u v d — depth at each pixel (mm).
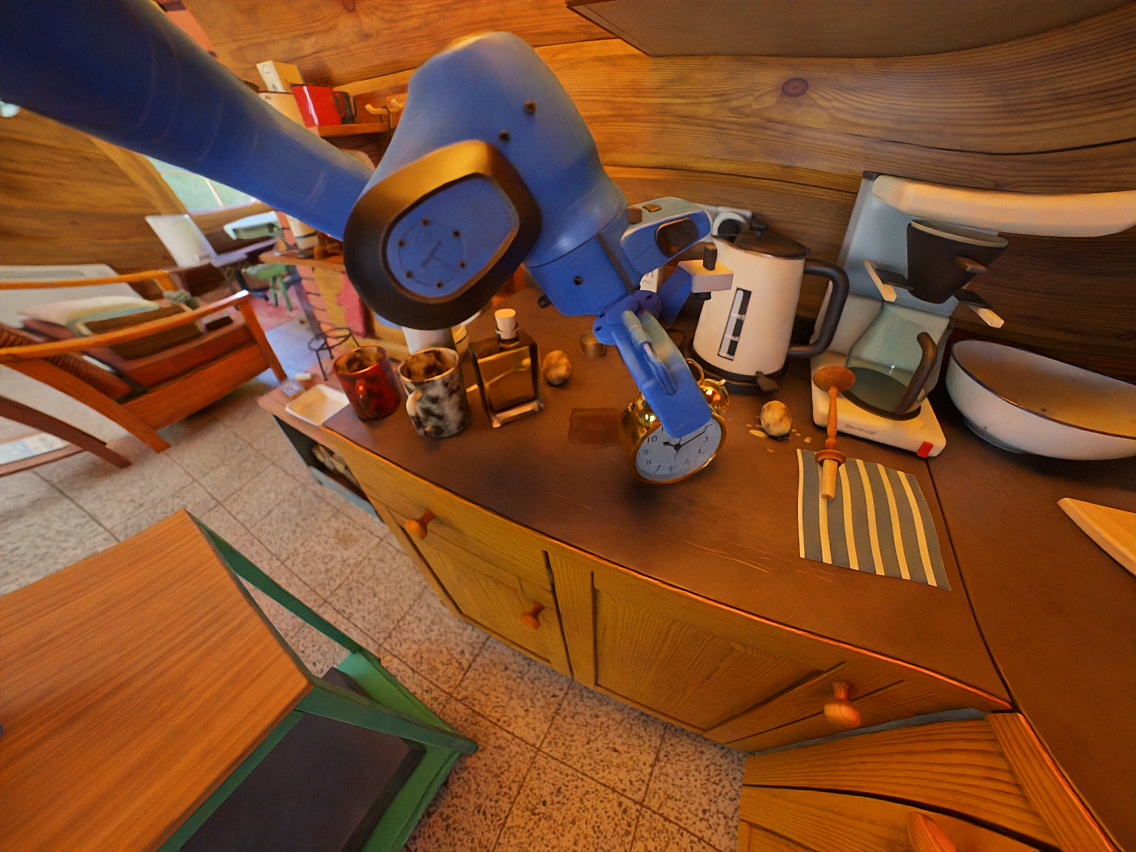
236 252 3380
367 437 492
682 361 235
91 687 323
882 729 383
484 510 406
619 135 652
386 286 177
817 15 321
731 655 401
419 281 182
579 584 434
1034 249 478
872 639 286
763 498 420
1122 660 272
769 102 525
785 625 306
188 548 434
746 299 507
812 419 534
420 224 168
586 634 553
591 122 656
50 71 138
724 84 535
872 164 513
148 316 1725
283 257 1017
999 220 298
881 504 406
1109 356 520
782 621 308
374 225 161
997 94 413
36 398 2001
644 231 234
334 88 822
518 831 703
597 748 844
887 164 504
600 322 316
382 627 1071
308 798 589
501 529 416
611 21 375
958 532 368
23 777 289
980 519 380
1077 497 403
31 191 2521
